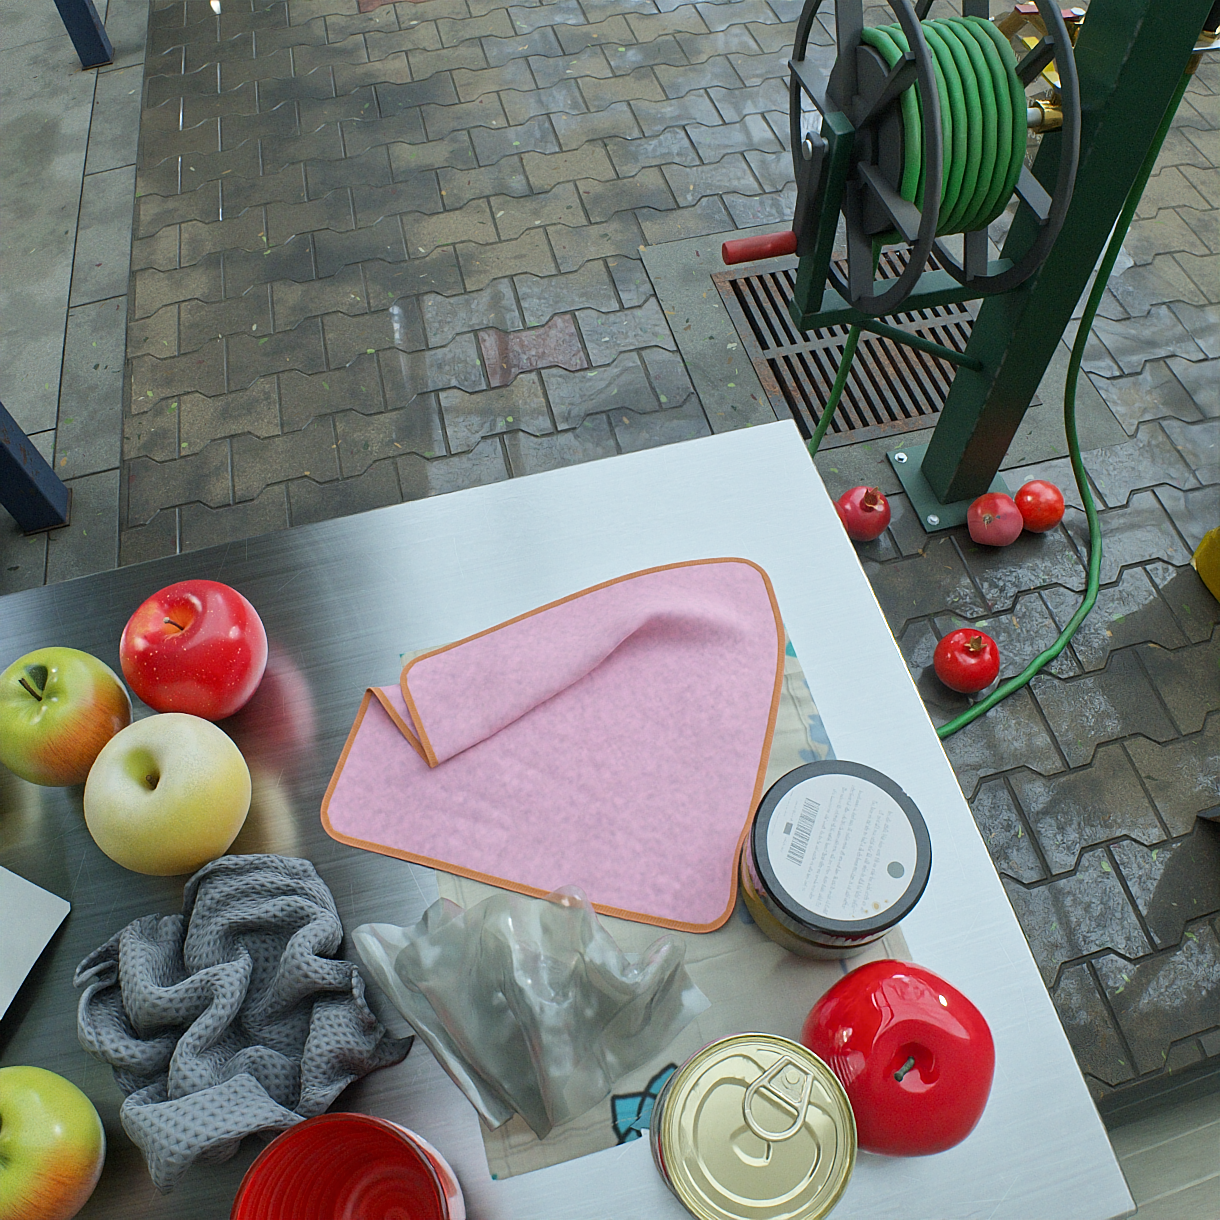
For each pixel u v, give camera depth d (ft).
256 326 6.421
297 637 1.915
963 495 5.408
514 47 8.092
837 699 1.808
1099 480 5.535
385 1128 1.172
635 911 1.617
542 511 2.050
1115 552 5.280
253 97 7.877
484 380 6.081
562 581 1.960
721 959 1.577
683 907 1.618
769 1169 1.116
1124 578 5.193
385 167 7.269
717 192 6.960
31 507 5.427
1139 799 4.561
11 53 8.577
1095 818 4.525
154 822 1.493
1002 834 4.508
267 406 6.041
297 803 1.740
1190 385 5.896
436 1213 1.377
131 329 6.466
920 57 2.817
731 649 1.857
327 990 1.532
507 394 6.010
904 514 5.453
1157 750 4.686
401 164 7.273
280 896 1.600
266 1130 1.379
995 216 3.399
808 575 1.948
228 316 6.484
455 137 7.428
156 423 6.011
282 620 1.936
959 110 3.073
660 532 2.012
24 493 5.321
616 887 1.639
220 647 1.649
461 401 5.994
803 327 4.083
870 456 5.669
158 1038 1.463
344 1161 1.363
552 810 1.710
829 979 1.553
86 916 1.643
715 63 7.856
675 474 2.088
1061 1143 1.413
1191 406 5.808
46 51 8.541
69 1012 1.560
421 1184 1.397
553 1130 1.454
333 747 1.793
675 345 6.179
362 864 1.680
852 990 1.356
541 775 1.744
